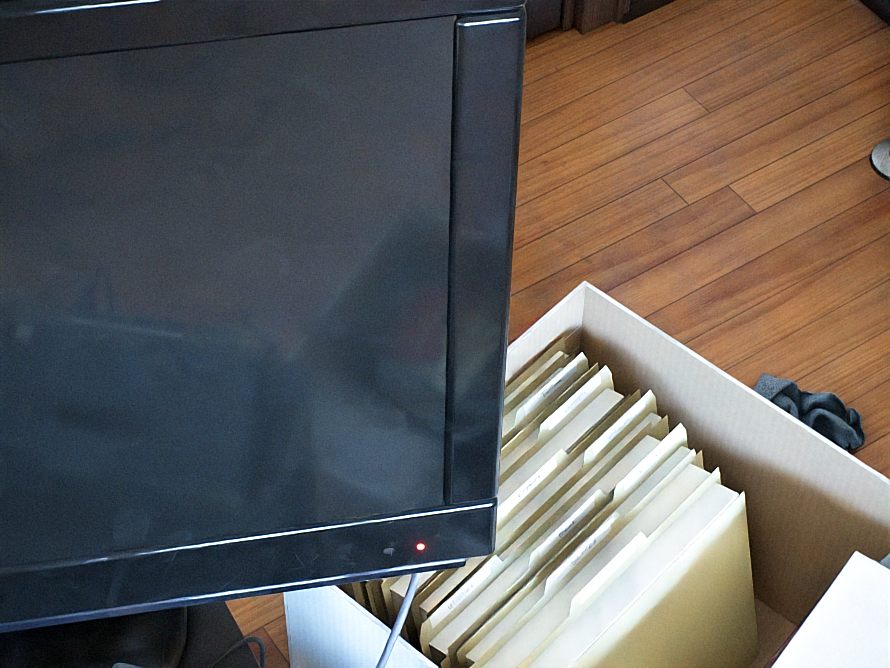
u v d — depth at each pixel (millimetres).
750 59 2314
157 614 1272
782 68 2304
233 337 1053
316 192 980
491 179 990
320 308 1048
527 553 1605
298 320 1052
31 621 1262
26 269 985
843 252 2118
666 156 2208
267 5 878
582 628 1559
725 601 1695
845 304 2070
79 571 1188
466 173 984
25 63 883
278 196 977
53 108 907
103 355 1046
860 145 2224
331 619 1555
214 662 1257
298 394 1101
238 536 1194
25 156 926
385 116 948
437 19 907
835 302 2072
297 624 1613
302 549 1213
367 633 1521
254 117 933
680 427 1666
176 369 1065
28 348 1031
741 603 1720
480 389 1121
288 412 1111
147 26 875
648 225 2139
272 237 999
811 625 1542
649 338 1702
